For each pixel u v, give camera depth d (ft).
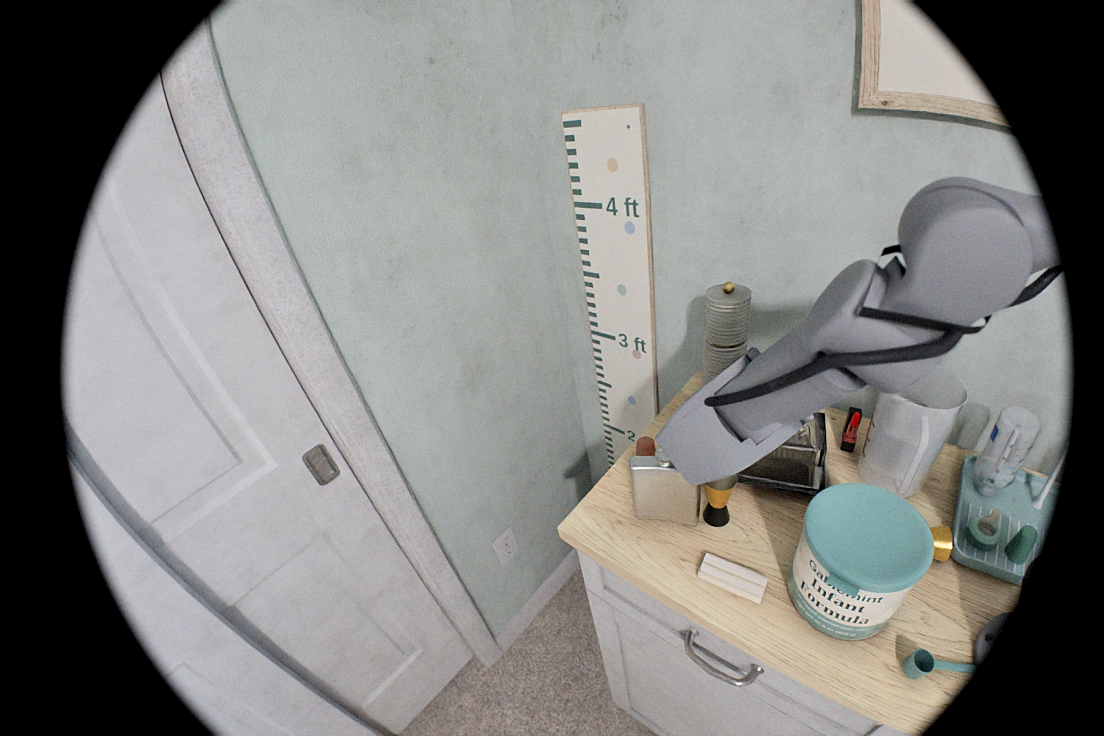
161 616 1.873
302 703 2.688
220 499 2.163
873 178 1.805
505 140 2.741
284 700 2.569
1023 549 1.516
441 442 3.033
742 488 2.121
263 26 1.577
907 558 1.277
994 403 1.897
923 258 0.696
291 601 2.622
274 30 1.618
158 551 1.935
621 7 2.084
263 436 2.259
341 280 2.211
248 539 2.315
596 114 2.481
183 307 1.818
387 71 2.059
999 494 1.770
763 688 1.766
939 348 0.736
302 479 2.495
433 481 3.073
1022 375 1.745
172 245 1.715
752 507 2.024
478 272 2.876
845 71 1.651
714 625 1.627
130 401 1.730
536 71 2.612
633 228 2.743
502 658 4.321
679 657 2.146
